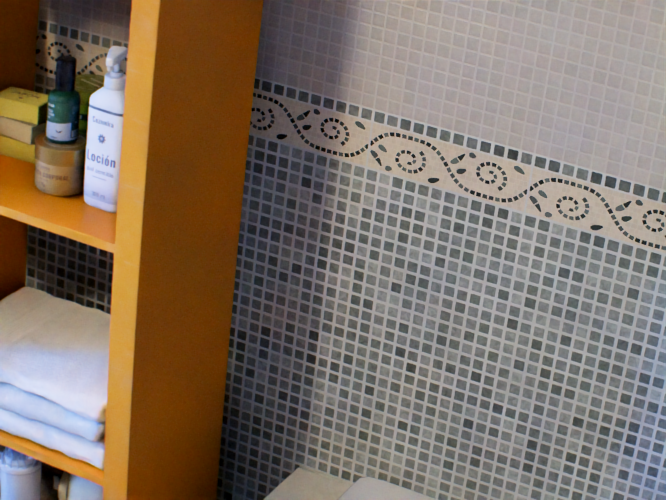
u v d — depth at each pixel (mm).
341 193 2375
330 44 2304
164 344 2239
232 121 2250
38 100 2322
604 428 2336
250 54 2243
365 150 2337
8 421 2309
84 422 2265
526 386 2362
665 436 2303
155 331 2203
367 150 2336
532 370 2350
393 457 2490
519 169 2256
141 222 2086
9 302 2465
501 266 2315
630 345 2278
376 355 2442
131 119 2041
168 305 2219
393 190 2341
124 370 2177
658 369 2274
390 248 2373
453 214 2317
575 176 2228
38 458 2300
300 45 2323
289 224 2426
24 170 2302
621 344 2283
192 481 2448
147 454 2278
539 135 2228
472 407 2408
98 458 2274
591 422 2341
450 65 2245
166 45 2016
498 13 2193
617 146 2191
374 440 2494
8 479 2402
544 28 2176
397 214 2351
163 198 2122
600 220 2235
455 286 2353
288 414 2540
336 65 2311
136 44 2002
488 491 2445
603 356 2300
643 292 2245
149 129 2037
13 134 2324
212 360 2402
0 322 2404
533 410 2370
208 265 2303
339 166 2362
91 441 2291
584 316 2291
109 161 2179
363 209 2370
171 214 2155
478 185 2287
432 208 2326
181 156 2137
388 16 2256
